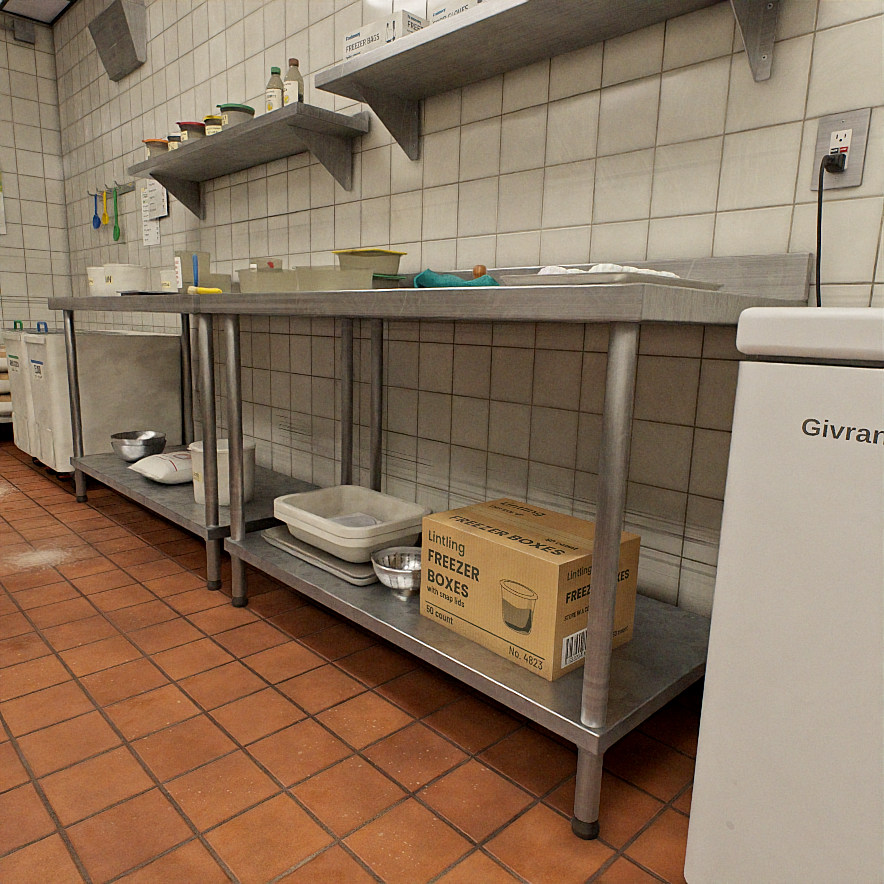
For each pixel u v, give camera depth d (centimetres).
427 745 132.1
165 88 319.4
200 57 291.7
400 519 170.5
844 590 76.3
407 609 146.9
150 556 231.2
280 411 275.6
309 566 170.9
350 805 115.3
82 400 302.0
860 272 122.9
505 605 125.1
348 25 218.6
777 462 80.0
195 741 131.5
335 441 249.5
